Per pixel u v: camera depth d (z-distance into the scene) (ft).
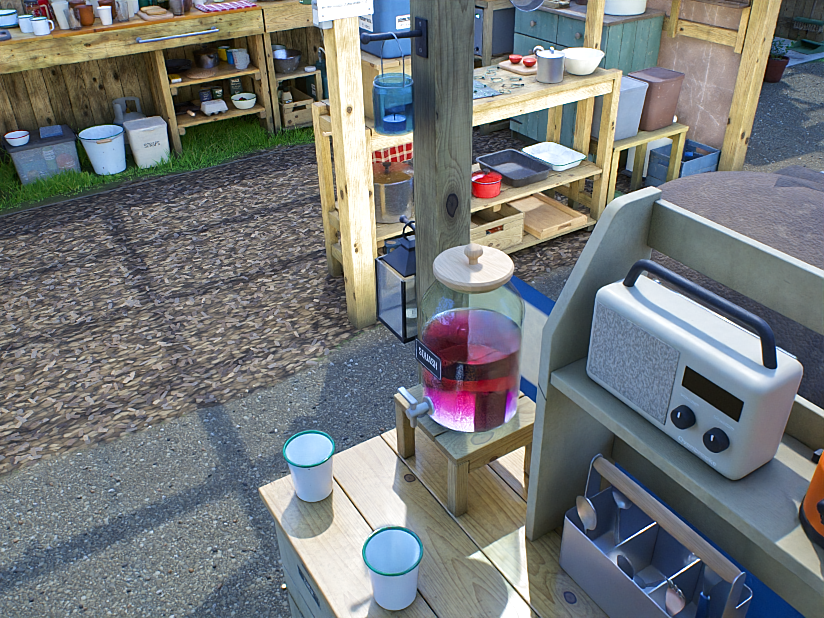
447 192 4.174
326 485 4.104
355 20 8.395
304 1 8.837
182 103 16.803
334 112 8.986
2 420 9.105
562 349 3.240
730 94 13.578
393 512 4.065
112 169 15.597
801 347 4.131
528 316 4.582
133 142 15.522
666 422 2.859
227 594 6.940
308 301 11.227
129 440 8.744
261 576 7.098
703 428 2.701
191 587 7.015
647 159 14.404
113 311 11.132
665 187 5.104
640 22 13.764
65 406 9.298
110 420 9.053
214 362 9.992
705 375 2.613
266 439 8.698
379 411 9.065
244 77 17.405
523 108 10.705
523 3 10.320
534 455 3.580
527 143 16.551
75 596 6.964
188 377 9.724
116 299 11.406
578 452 3.709
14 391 9.578
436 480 4.256
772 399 2.496
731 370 2.526
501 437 3.902
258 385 9.552
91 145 15.184
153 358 10.104
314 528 3.986
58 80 15.952
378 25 9.157
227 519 7.699
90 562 7.287
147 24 14.360
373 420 8.930
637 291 2.943
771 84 19.739
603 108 11.775
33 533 7.609
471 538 3.907
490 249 3.752
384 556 3.650
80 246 12.920
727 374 2.533
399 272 4.797
